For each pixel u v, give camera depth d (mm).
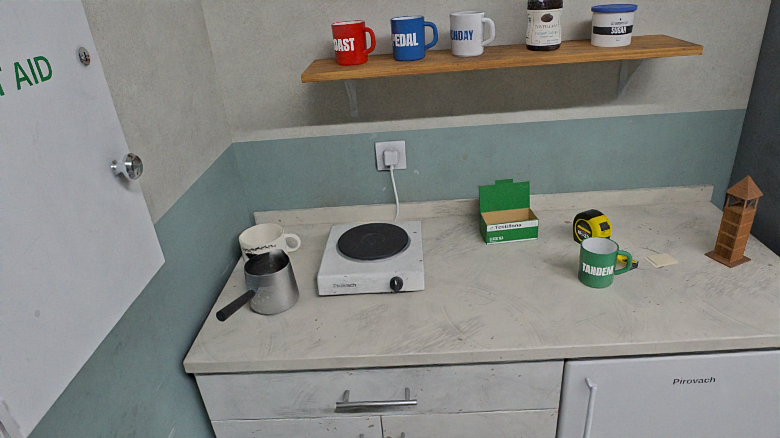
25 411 461
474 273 1223
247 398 1087
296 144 1429
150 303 950
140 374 901
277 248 1310
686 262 1191
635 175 1445
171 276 1037
